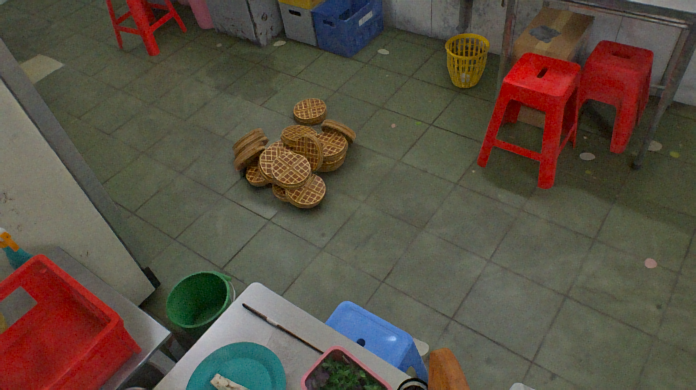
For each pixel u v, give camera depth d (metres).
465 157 2.386
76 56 3.427
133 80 3.153
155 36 3.484
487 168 2.324
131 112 2.930
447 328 1.832
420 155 2.429
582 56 2.377
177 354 1.295
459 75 2.802
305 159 2.318
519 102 2.378
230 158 2.571
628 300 1.823
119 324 1.106
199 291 1.917
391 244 2.105
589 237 2.018
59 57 3.445
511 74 2.044
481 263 1.995
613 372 1.664
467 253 2.033
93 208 1.661
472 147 2.424
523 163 2.319
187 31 3.478
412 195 2.268
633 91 2.094
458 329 1.824
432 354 0.703
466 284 1.941
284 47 3.204
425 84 2.788
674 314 1.769
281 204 2.323
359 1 3.174
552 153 2.090
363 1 3.153
